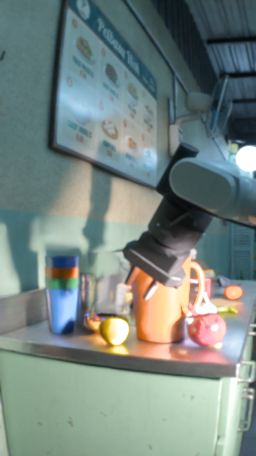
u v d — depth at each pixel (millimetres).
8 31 804
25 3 851
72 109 1092
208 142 3687
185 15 3044
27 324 891
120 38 1437
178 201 590
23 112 895
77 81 1113
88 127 1194
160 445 671
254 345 3603
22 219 909
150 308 774
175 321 774
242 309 1142
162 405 673
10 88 839
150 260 649
